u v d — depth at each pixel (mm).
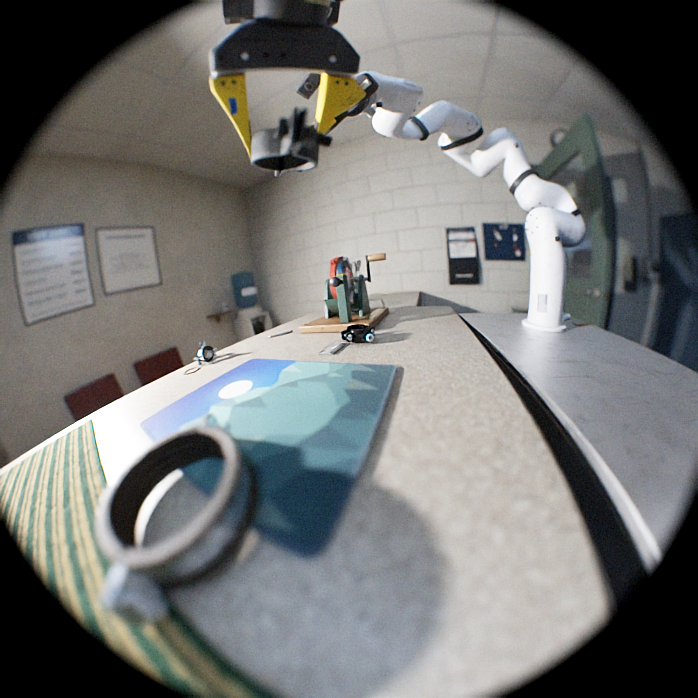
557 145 507
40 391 447
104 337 897
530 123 703
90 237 679
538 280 348
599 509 58
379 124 286
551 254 299
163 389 302
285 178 1762
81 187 486
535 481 84
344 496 108
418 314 652
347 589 57
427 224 1491
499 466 106
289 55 65
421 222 1503
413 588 53
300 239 1987
